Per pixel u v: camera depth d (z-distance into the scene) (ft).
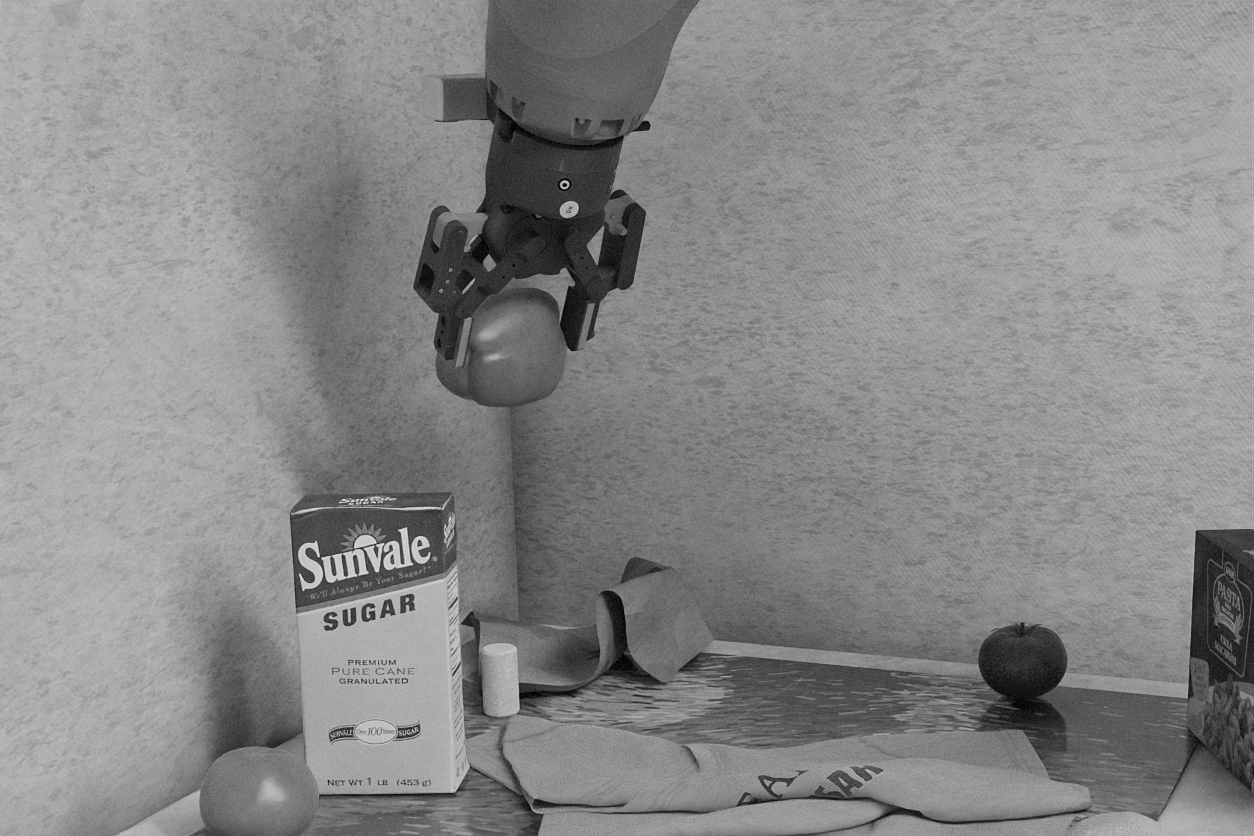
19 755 3.653
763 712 4.311
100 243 3.805
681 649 4.638
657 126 5.046
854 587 5.044
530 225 3.866
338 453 4.583
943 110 4.765
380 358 4.733
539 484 5.336
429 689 3.821
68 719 3.772
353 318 4.620
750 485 5.107
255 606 4.309
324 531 3.784
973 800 3.605
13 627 3.626
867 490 4.990
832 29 4.835
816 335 4.975
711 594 5.197
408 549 3.787
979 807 3.607
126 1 3.848
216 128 4.121
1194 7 4.511
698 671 4.613
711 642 4.709
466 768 3.937
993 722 4.212
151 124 3.930
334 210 4.531
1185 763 3.942
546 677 4.412
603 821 3.689
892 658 4.707
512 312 4.030
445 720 3.833
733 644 4.850
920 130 4.793
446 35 4.958
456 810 3.781
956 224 4.797
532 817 3.737
